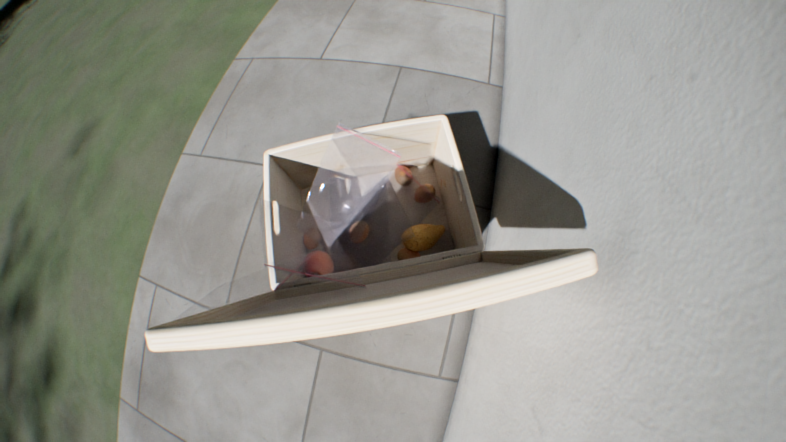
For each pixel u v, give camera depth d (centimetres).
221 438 58.2
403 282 39.5
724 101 9.7
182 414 59.3
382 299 18.4
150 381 61.2
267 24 92.7
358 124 78.6
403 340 65.1
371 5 93.2
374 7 92.8
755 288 7.5
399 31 88.6
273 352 64.4
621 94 21.2
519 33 66.4
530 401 27.9
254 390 61.9
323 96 81.5
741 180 8.9
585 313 23.0
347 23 90.4
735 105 9.0
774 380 5.6
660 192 15.7
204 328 17.8
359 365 63.7
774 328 6.2
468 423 46.1
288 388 62.3
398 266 47.8
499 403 36.2
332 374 63.2
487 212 72.1
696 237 12.0
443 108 79.7
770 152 7.1
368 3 93.6
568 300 26.7
